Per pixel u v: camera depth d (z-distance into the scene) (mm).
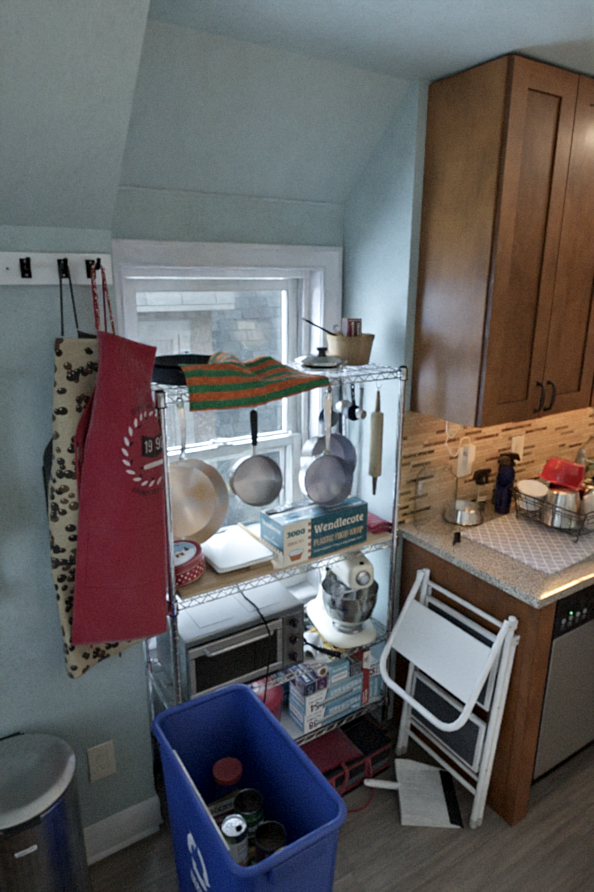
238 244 2036
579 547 2076
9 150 1231
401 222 2006
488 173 1732
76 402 1471
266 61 1635
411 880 1855
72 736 1783
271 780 1518
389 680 2089
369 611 2182
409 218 1972
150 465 1548
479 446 2417
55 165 1298
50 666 1693
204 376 1642
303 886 1214
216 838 1167
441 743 2288
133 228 1858
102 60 1150
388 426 2217
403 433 2167
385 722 2430
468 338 1884
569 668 1989
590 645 2032
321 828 1189
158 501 1600
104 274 1437
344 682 2250
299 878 1199
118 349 1455
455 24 1455
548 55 1655
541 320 1941
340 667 2230
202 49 1541
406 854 1939
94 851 1907
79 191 1376
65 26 1076
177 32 1481
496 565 1953
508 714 1973
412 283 2031
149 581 1628
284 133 1864
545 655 1883
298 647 2067
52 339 1491
